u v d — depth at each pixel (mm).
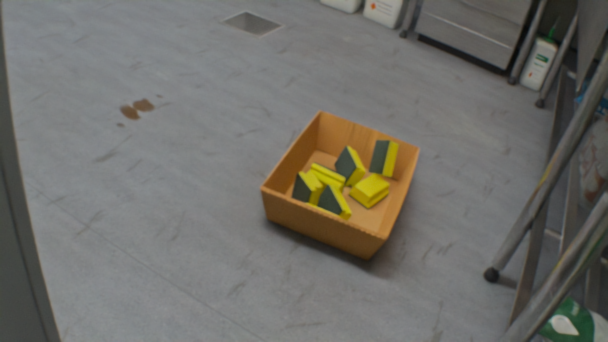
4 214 373
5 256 392
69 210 1167
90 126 1434
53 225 1120
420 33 2390
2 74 319
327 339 1033
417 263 1254
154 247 1136
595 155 1216
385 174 1407
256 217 1277
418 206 1432
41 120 1412
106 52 1792
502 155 1747
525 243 1391
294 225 1245
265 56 1983
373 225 1333
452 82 2141
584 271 567
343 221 1153
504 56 2239
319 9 2518
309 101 1771
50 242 1079
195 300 1047
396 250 1277
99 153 1350
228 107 1646
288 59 1999
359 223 1329
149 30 1992
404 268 1233
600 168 1144
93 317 959
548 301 608
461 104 1992
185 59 1849
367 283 1174
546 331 801
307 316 1070
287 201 1182
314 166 1367
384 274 1205
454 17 2269
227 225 1236
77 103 1511
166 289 1053
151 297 1029
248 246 1196
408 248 1291
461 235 1368
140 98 1595
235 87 1753
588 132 2069
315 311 1084
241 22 2205
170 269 1097
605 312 1223
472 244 1347
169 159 1387
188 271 1103
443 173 1585
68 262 1049
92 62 1720
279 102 1728
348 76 1981
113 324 958
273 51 2032
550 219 1505
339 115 1736
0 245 382
